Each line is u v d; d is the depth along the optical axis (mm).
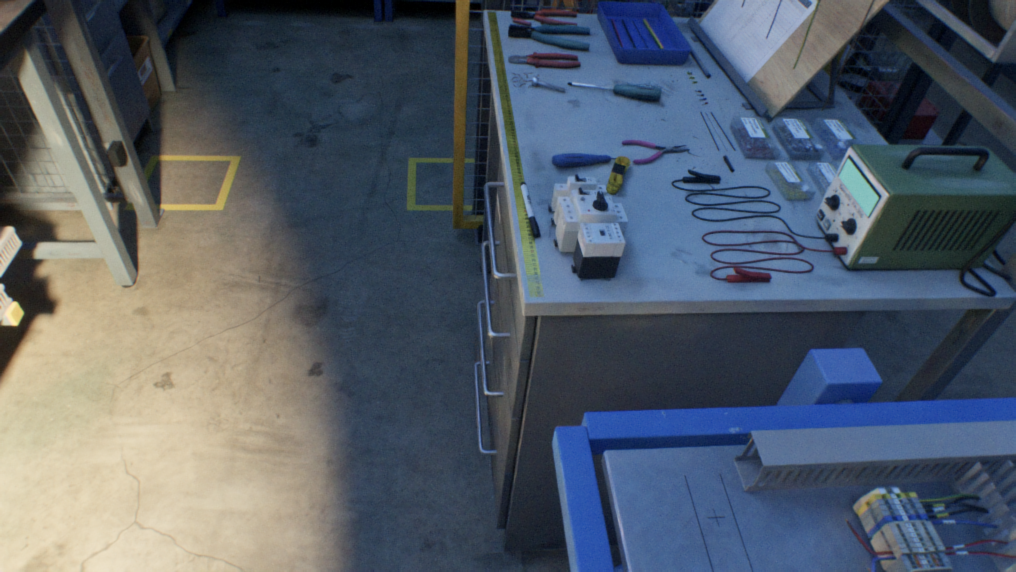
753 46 1485
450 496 1692
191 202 2430
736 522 726
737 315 1047
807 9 1382
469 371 1976
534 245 1060
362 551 1577
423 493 1692
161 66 2875
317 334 2034
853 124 1408
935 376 1244
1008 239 2625
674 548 701
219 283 2155
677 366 1129
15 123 2103
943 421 871
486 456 1780
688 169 1201
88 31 1857
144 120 2592
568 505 752
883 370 2093
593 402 1184
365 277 2221
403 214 2466
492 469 1658
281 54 3266
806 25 1372
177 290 2121
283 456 1737
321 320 2075
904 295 1040
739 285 1029
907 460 730
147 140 2683
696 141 1315
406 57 3333
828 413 868
